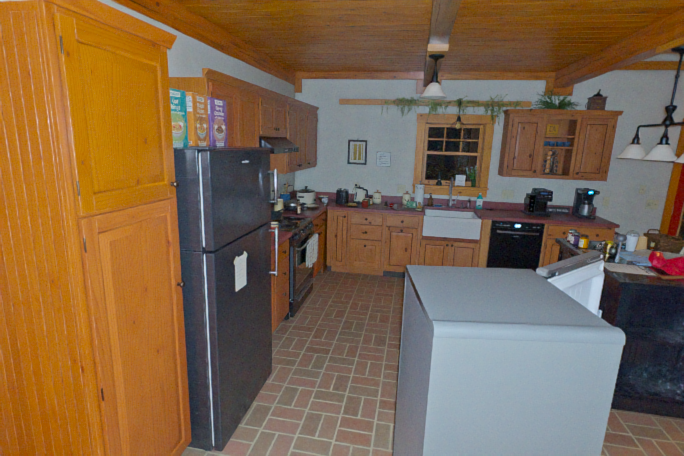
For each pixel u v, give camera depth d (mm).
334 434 2366
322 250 5031
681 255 3079
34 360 1439
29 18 1158
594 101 4550
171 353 1874
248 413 2522
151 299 1698
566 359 1031
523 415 1070
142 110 1560
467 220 4694
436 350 1032
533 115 4636
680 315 2701
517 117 4654
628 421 2562
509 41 3437
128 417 1605
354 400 2681
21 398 1492
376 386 2842
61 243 1307
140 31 1527
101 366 1439
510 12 2685
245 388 2415
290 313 3773
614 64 3348
